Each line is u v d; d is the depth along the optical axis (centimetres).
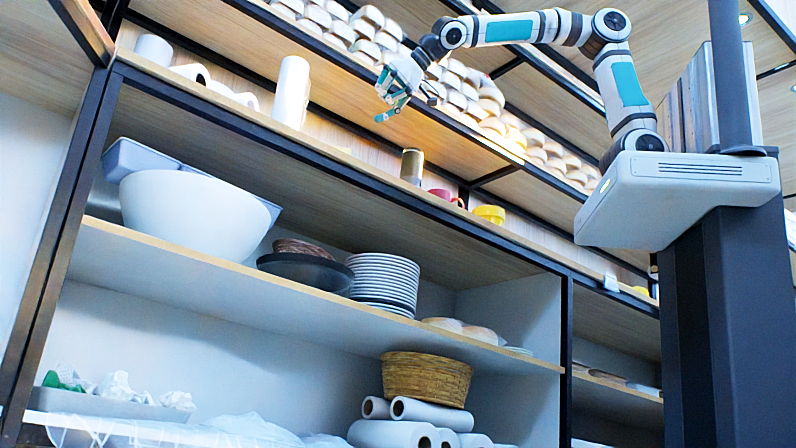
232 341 164.2
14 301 120.4
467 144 204.7
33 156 127.9
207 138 133.6
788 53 270.6
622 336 246.7
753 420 97.7
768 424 97.1
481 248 174.1
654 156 108.4
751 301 104.0
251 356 166.6
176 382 153.1
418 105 183.0
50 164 129.5
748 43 122.6
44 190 127.8
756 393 99.0
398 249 184.8
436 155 214.8
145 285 138.1
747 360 100.9
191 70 119.6
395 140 208.9
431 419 150.2
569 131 269.8
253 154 137.9
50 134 130.8
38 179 127.5
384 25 185.3
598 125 262.2
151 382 149.5
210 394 157.7
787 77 285.2
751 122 116.7
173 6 159.5
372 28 181.6
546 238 261.0
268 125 124.4
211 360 159.7
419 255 187.3
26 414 90.1
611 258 278.9
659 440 277.2
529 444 172.7
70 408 104.1
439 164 220.8
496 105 209.1
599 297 202.0
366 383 187.6
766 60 276.6
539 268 183.2
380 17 181.7
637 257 278.8
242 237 126.3
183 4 158.2
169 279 129.4
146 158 123.2
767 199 105.6
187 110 117.8
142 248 109.8
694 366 114.1
